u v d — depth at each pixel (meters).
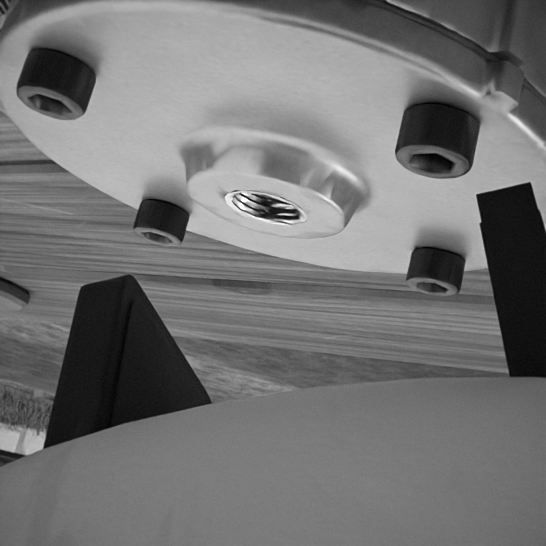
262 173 0.107
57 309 0.701
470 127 0.091
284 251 0.149
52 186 0.412
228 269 0.474
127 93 0.106
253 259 0.446
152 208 0.139
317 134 0.104
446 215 0.118
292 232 0.124
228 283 0.507
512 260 0.063
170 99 0.104
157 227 0.138
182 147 0.116
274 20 0.084
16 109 0.119
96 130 0.119
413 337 0.517
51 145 0.128
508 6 0.090
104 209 0.427
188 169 0.115
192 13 0.086
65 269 0.578
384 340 0.541
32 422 12.143
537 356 0.057
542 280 0.061
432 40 0.086
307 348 0.616
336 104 0.096
